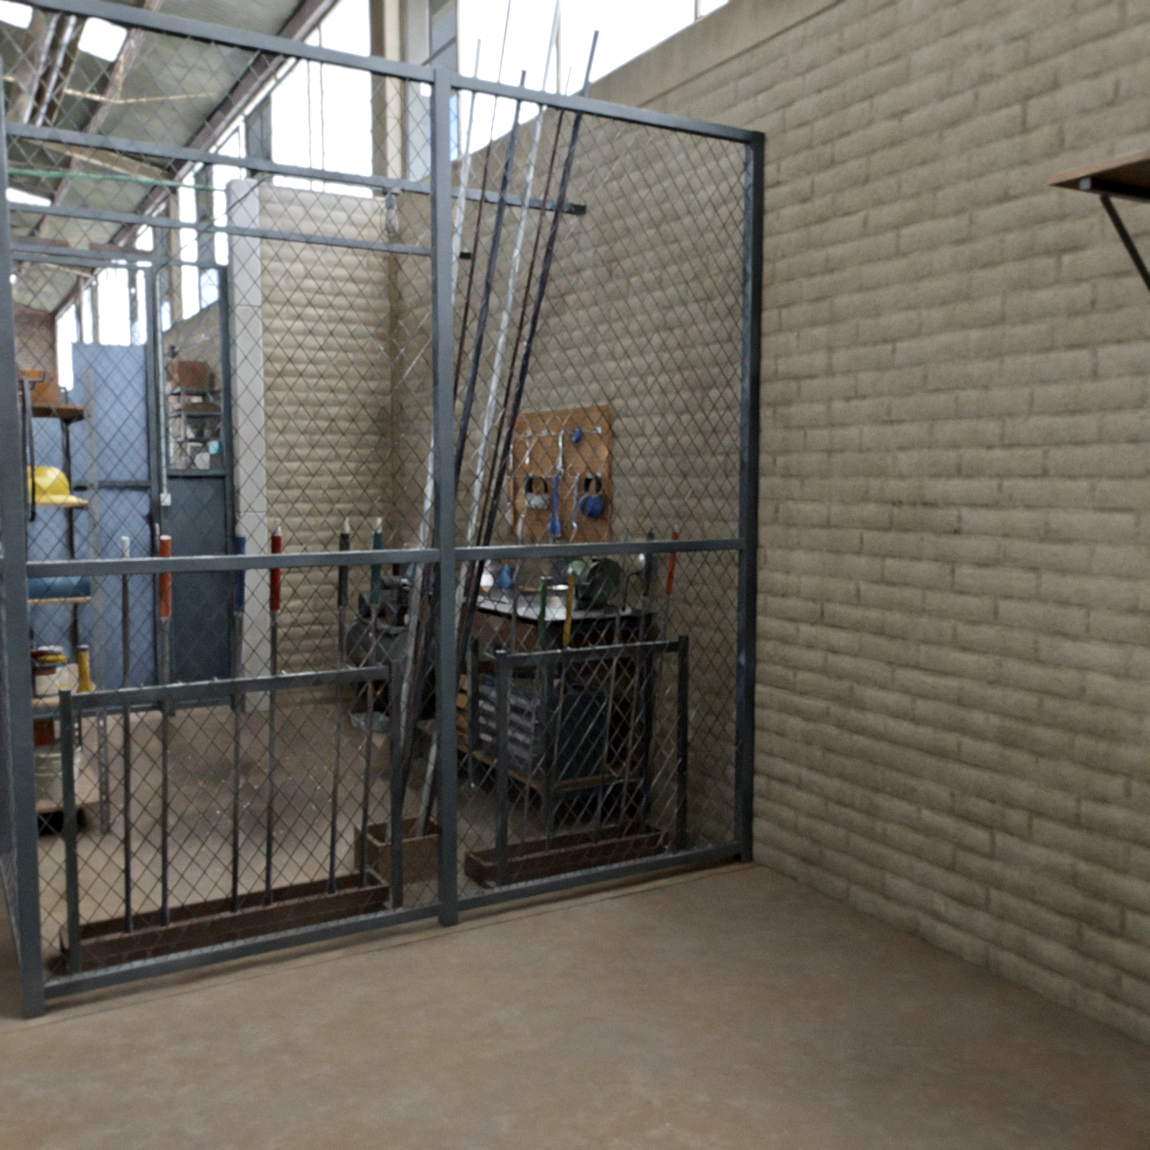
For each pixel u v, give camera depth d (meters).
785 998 3.124
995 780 3.241
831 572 3.788
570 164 3.700
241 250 6.595
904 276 3.451
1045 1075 2.735
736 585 4.240
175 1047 2.860
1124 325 2.832
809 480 3.866
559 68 5.312
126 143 4.089
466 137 3.502
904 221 3.443
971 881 3.339
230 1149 2.431
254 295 6.653
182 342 12.966
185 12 8.938
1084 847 3.000
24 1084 2.693
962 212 3.259
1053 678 3.057
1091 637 2.956
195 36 3.025
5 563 2.891
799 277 3.867
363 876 3.752
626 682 4.953
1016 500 3.134
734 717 4.288
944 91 3.292
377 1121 2.533
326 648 7.053
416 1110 2.576
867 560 3.640
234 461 6.769
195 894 3.893
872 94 3.539
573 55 5.228
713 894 3.892
